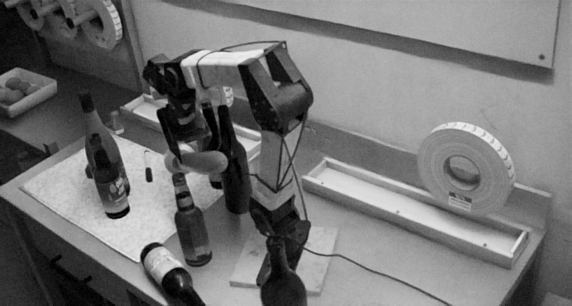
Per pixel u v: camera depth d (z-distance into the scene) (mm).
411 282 1205
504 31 1132
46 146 1777
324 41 1456
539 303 1427
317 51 1487
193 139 1323
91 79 2202
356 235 1337
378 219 1371
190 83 1158
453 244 1263
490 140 1144
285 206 1223
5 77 2228
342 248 1308
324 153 1609
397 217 1330
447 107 1324
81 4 1905
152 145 1738
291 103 1027
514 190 1277
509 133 1254
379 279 1222
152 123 1796
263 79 1009
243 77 1020
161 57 1255
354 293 1199
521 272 1194
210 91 1789
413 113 1393
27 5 2184
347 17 1356
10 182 1665
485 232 1279
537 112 1188
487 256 1217
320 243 1305
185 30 1775
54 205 1545
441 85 1305
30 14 2164
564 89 1127
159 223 1438
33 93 2050
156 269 1242
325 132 1564
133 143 1751
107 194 1422
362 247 1304
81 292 2338
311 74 1539
